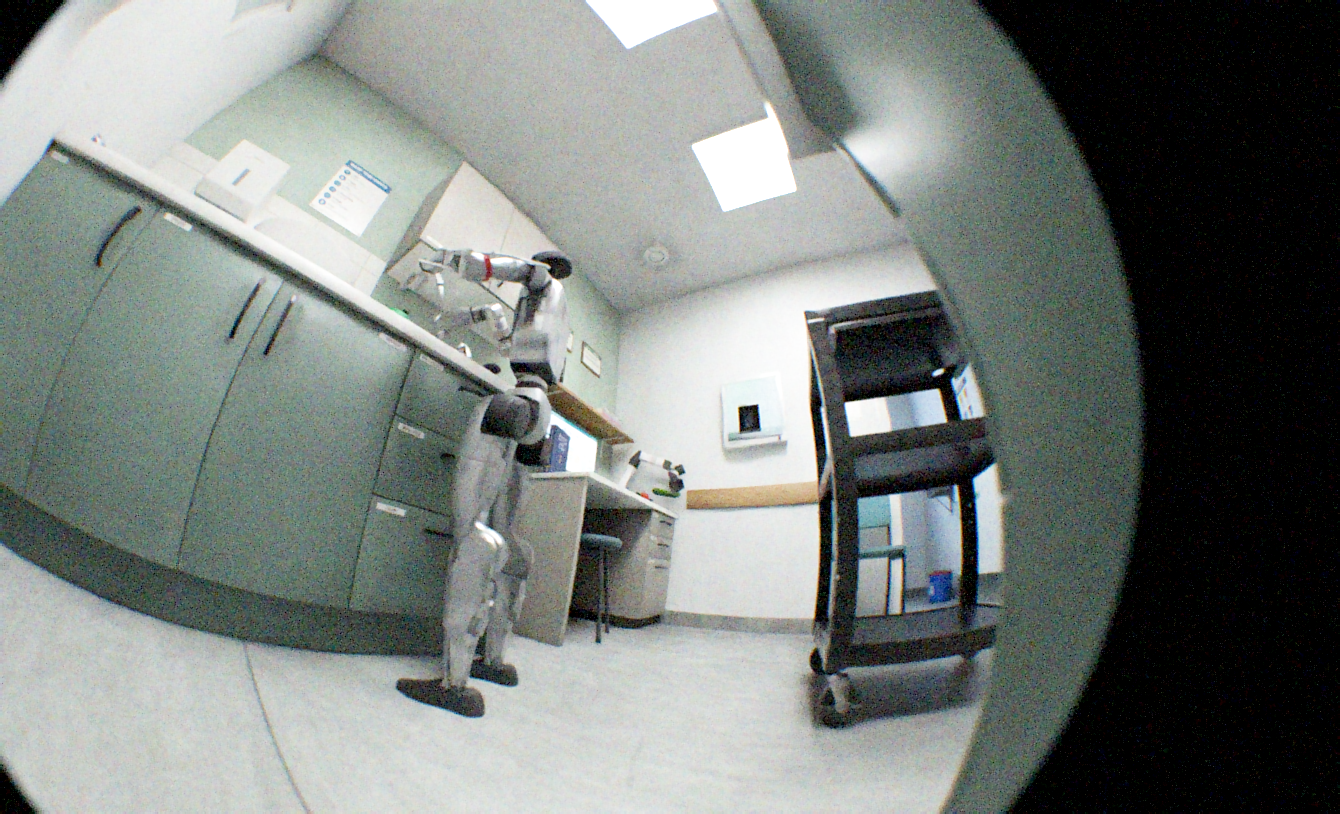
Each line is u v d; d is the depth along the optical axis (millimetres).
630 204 2166
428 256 1394
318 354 735
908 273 1424
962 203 53
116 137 324
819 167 1358
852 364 738
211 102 693
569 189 2153
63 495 262
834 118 149
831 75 106
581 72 1324
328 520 708
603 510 2207
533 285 925
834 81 108
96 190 264
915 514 2337
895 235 1449
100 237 308
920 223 103
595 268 2847
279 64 914
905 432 498
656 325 2996
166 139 597
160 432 453
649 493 2487
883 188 134
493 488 752
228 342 576
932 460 565
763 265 2305
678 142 1614
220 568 508
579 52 1204
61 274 242
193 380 515
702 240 2289
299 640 638
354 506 761
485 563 661
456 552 726
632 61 1193
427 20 1042
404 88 1483
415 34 1126
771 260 2229
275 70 935
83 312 306
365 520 781
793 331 2079
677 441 2484
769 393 2042
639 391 2881
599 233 2483
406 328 902
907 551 2276
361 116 1413
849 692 391
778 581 1637
